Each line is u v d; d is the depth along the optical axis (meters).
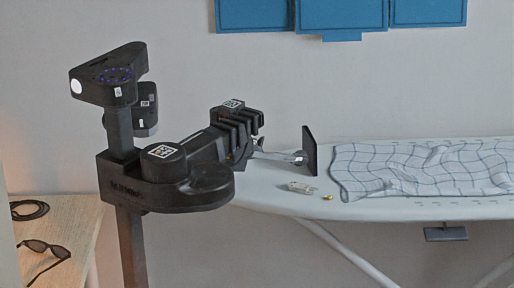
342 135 2.867
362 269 2.763
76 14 2.721
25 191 2.955
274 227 2.998
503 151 2.718
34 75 2.798
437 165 2.667
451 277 3.067
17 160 2.912
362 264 2.757
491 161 2.667
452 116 2.838
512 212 2.478
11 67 2.788
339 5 2.669
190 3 2.705
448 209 2.483
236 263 3.053
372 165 2.674
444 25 2.707
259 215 2.981
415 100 2.818
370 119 2.845
